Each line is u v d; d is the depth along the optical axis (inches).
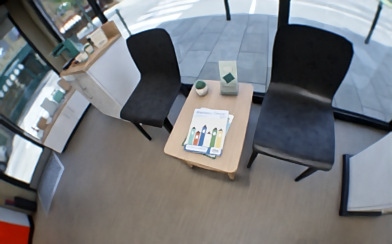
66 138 65.92
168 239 33.18
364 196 17.05
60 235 36.66
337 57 17.46
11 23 24.33
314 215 26.36
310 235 23.72
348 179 25.81
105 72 35.21
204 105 34.82
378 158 16.04
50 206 46.95
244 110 31.27
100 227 38.02
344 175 27.43
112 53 35.58
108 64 35.43
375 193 13.74
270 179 36.04
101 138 61.94
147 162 48.92
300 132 24.03
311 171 24.59
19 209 37.38
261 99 48.65
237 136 28.52
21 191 42.83
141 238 34.37
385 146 14.39
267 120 27.02
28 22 34.87
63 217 42.21
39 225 40.43
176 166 45.60
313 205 27.96
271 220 29.91
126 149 54.37
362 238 15.03
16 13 24.20
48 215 43.83
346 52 15.49
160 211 38.53
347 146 31.96
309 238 23.35
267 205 32.48
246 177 38.35
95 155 57.26
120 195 44.07
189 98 37.29
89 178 51.17
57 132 59.83
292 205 30.21
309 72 23.52
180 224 35.23
